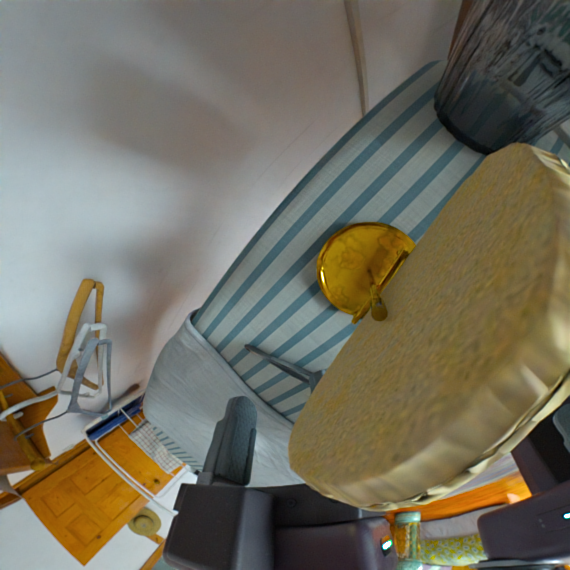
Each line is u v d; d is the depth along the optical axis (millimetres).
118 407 530
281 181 448
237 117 213
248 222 502
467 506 920
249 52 122
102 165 136
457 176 100
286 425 195
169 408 296
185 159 219
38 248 124
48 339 198
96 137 106
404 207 119
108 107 90
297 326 165
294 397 185
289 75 186
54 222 128
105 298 286
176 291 492
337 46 157
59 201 119
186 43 77
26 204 85
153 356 713
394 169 115
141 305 402
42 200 100
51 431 294
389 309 55
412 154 107
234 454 93
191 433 298
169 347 236
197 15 53
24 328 142
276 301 167
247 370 197
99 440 1048
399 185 117
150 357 692
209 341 206
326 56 173
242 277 173
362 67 213
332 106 307
